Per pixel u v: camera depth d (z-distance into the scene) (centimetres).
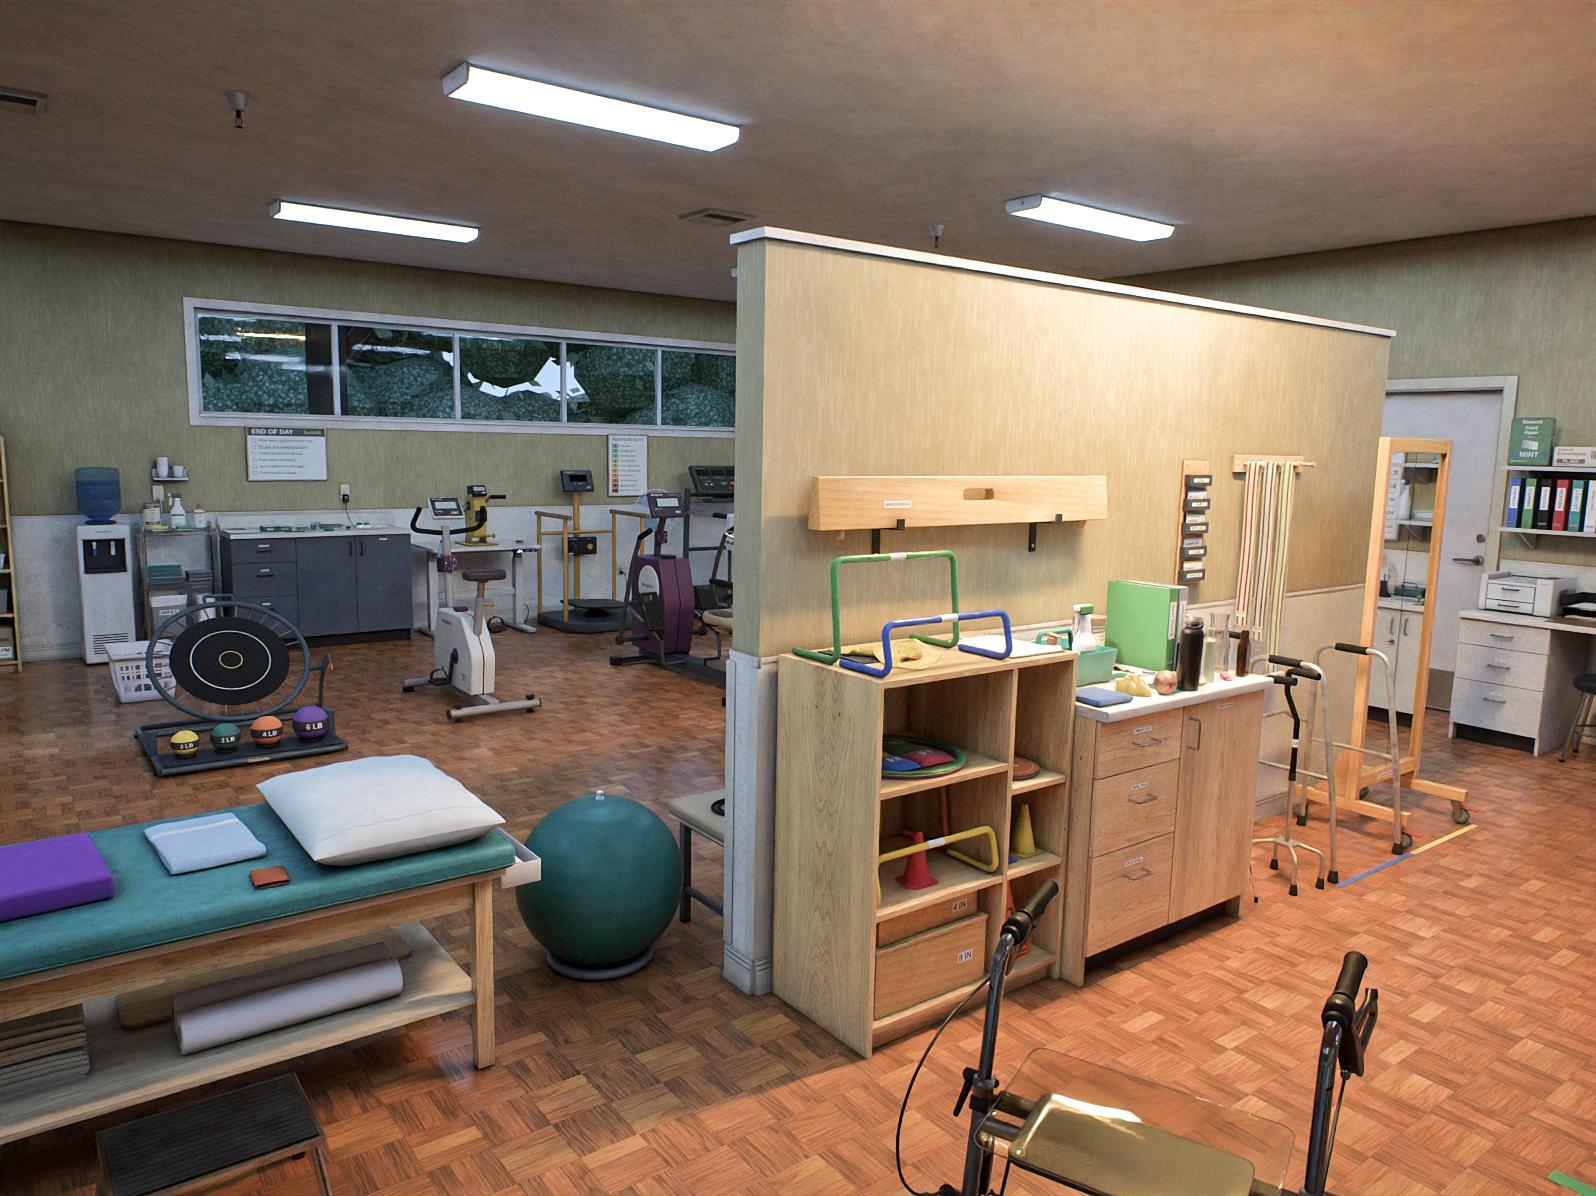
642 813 340.3
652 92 434.3
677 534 1075.8
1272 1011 323.6
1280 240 709.4
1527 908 401.6
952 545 354.7
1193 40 367.3
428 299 904.6
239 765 540.8
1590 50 368.8
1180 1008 324.3
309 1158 249.0
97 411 776.5
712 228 709.3
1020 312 360.0
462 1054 292.2
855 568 331.0
